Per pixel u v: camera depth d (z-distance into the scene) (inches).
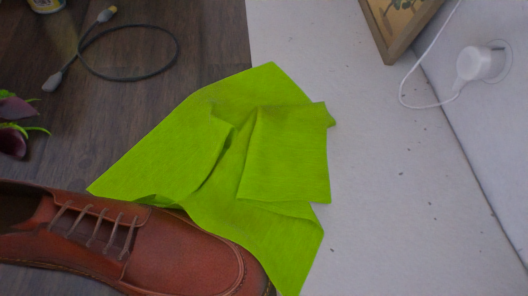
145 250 11.43
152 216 12.27
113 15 22.08
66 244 10.35
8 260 12.57
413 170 16.14
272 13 22.56
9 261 12.56
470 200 15.34
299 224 14.50
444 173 16.08
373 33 21.17
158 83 18.88
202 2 23.03
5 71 19.15
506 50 14.04
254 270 11.96
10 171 15.70
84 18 21.86
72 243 10.32
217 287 11.48
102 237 10.95
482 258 13.93
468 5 16.08
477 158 16.08
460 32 16.71
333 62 20.11
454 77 17.37
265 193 15.11
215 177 15.33
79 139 16.73
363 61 20.19
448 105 18.00
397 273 13.53
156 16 22.11
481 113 15.63
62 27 21.33
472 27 15.88
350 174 15.95
